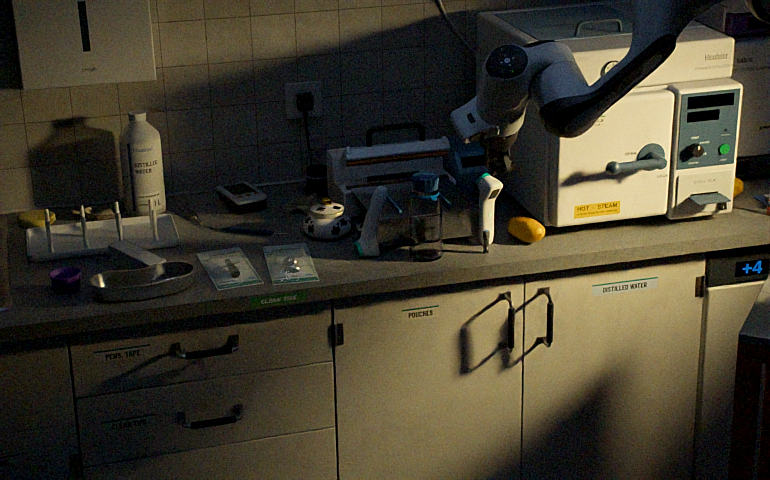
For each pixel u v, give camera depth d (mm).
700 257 2816
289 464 2731
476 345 2749
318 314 2628
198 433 2650
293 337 2632
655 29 2256
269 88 3047
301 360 2654
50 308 2509
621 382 2876
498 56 2302
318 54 3049
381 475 2799
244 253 2739
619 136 2711
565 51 2351
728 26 2950
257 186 3118
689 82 2764
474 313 2721
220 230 2863
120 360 2551
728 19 2947
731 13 2946
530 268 2684
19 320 2463
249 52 3005
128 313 2490
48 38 2772
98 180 3018
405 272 2630
